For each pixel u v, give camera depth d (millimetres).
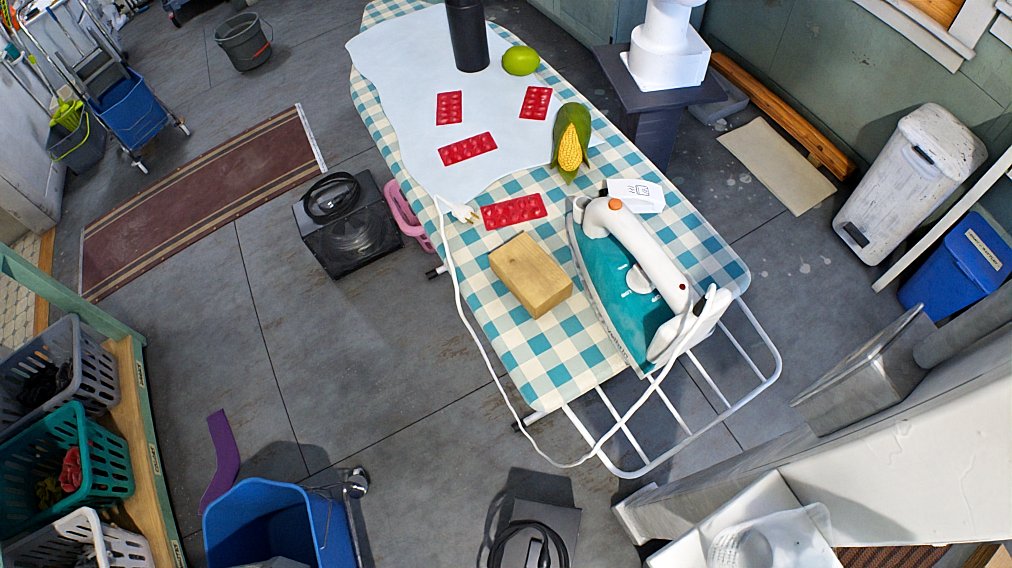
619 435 1404
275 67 2472
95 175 2220
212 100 2393
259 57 2467
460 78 895
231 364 1597
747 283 647
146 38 2993
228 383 1562
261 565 789
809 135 1816
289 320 1667
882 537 264
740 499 362
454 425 1454
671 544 354
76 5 2151
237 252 1837
